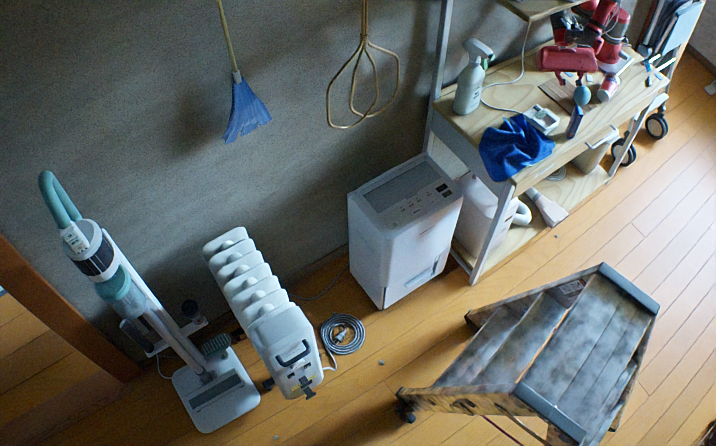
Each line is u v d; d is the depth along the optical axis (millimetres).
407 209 1564
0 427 1643
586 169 2206
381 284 1768
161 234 1370
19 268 1079
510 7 1081
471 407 1288
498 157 1465
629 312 1141
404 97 1575
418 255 1727
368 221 1559
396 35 1341
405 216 1551
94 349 1516
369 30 1270
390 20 1284
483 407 1225
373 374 1835
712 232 2134
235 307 1366
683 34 1844
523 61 1709
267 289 1384
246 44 1082
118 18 841
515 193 1532
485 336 1604
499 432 1701
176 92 1063
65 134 948
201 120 1168
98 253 897
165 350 1822
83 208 1122
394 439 1702
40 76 815
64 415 1704
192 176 1285
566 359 1087
